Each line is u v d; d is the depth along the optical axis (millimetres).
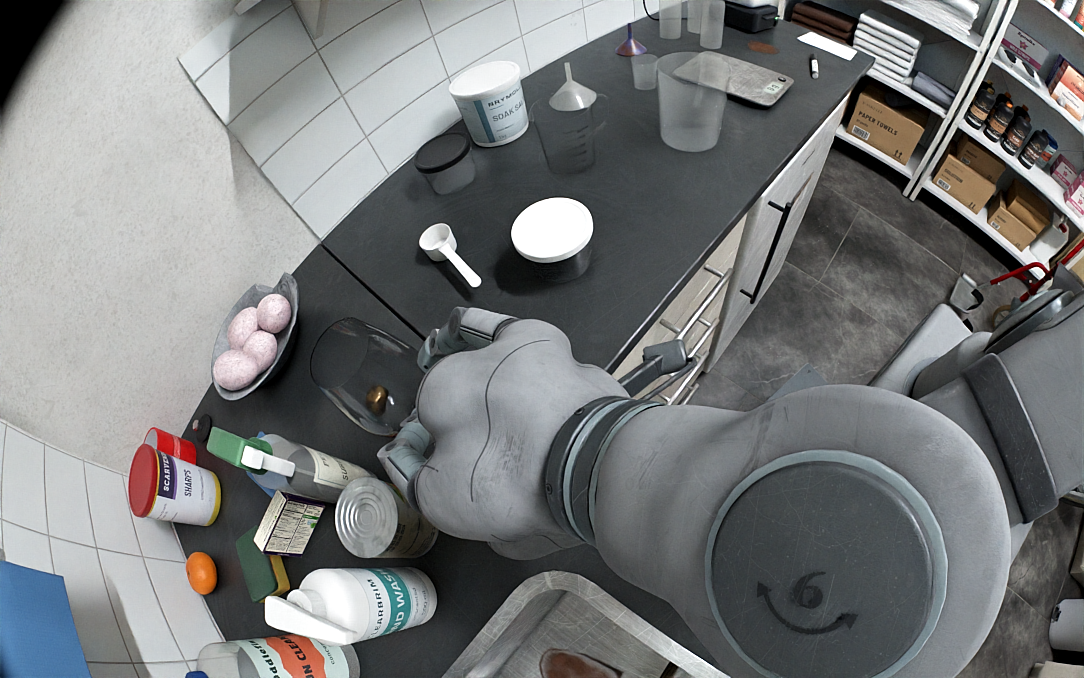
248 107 342
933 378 391
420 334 534
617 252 541
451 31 533
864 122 1583
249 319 477
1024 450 93
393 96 546
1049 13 517
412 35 482
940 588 54
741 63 697
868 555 62
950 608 54
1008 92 1047
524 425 156
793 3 1388
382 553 341
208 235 409
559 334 196
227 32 226
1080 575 944
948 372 364
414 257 567
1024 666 908
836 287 1534
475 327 226
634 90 689
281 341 525
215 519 439
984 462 57
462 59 599
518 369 162
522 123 633
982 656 975
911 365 454
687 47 762
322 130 480
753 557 78
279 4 261
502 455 157
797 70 719
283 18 284
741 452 89
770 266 1203
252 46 278
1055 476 84
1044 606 984
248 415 497
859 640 61
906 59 1145
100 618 164
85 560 189
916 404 67
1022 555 1086
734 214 556
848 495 67
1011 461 96
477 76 553
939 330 468
